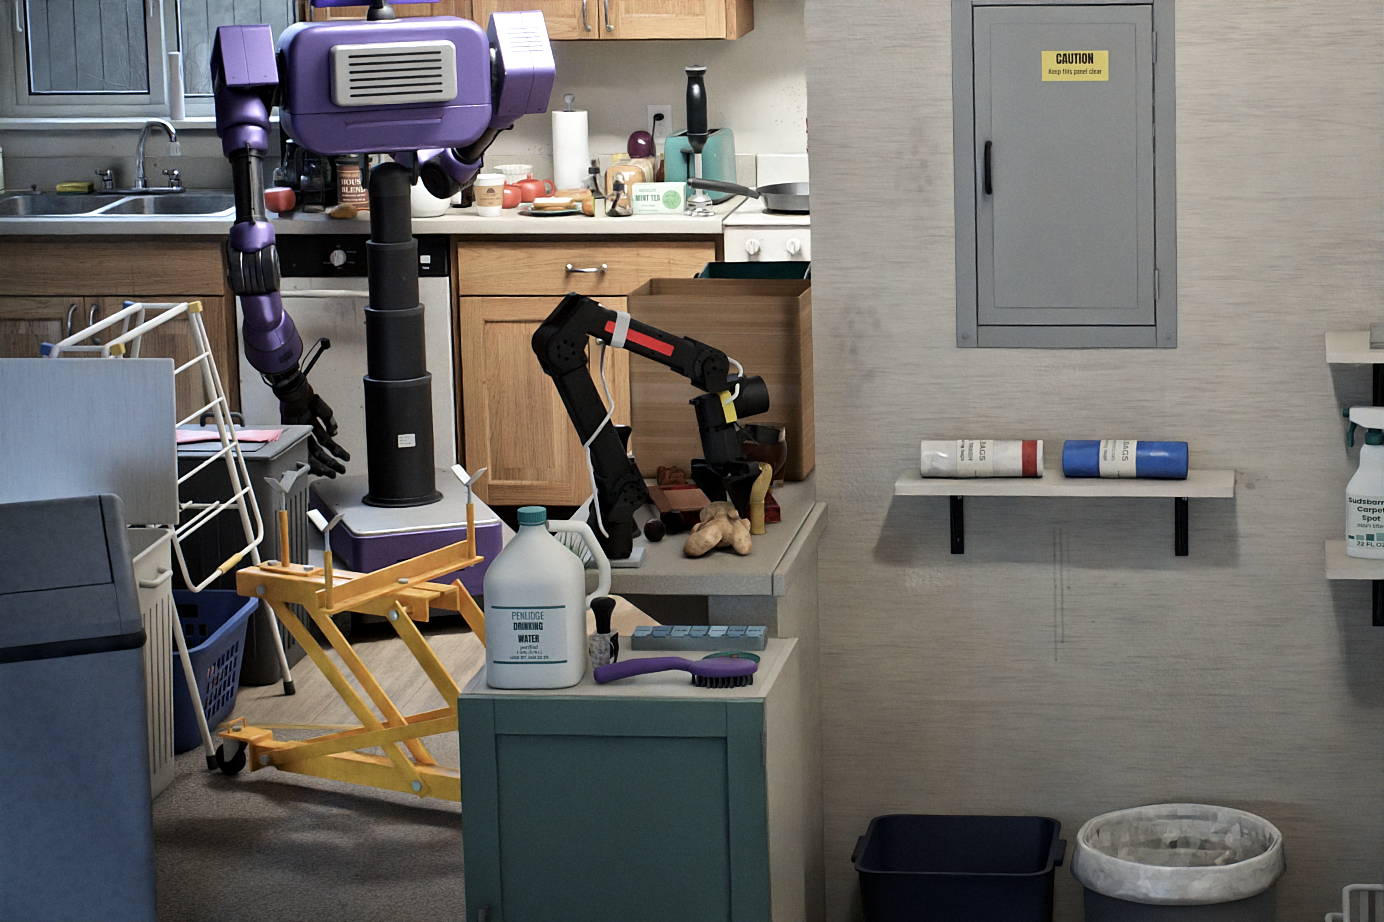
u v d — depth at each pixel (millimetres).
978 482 5722
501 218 9352
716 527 5478
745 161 9850
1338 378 5741
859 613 5893
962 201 5759
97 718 6215
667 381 6038
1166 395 5777
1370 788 5844
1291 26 5659
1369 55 5653
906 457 5841
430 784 7133
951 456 5732
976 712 5898
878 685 5909
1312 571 5797
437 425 9459
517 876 5125
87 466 7370
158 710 7275
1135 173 5714
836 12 5737
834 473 5859
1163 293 5747
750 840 5070
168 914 6566
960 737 5907
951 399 5818
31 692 6166
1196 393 5771
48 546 6250
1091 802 5900
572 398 5384
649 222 9278
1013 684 5883
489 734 5088
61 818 6216
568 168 9772
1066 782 5900
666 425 6050
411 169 8685
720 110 9856
